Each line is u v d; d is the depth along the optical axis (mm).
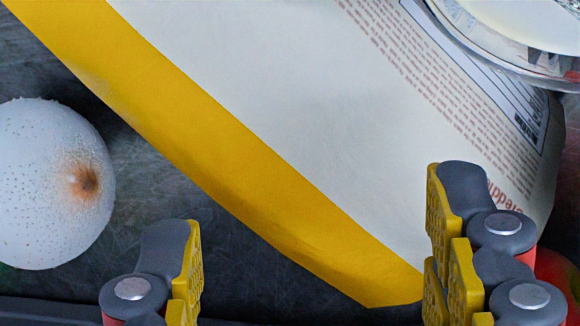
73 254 472
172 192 515
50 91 487
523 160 381
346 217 388
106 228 546
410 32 359
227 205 403
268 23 337
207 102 365
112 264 567
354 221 389
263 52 344
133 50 357
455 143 362
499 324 212
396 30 354
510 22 235
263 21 336
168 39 350
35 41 467
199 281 276
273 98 357
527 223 241
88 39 359
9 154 448
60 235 456
